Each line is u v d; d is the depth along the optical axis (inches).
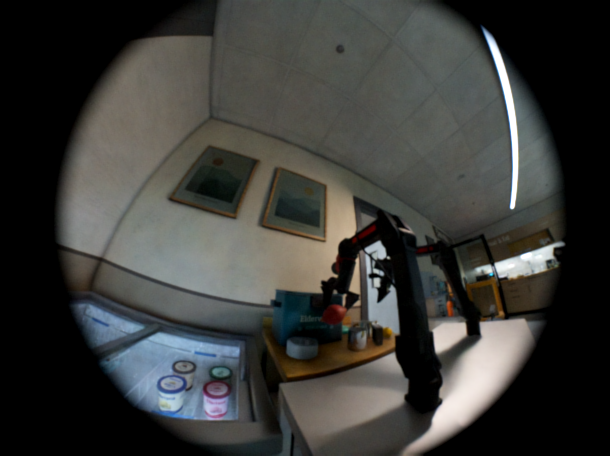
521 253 59.10
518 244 65.99
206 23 13.95
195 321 19.66
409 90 31.44
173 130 27.32
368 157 60.05
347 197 57.31
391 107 38.35
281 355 13.32
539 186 38.89
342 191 57.54
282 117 46.33
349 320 33.08
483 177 52.91
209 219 29.94
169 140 27.50
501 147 34.27
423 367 5.83
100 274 12.00
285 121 47.85
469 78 20.36
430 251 20.98
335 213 49.94
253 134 49.53
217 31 17.87
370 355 13.33
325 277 37.51
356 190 62.95
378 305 70.06
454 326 17.09
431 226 100.19
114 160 13.14
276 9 15.44
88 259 9.98
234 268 28.34
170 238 23.60
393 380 7.80
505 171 43.52
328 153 60.76
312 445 2.67
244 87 35.04
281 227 37.27
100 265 12.52
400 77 28.66
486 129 31.57
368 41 21.67
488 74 16.14
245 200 36.62
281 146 53.36
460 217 94.15
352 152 58.93
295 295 20.55
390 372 9.21
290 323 18.16
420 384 4.83
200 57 20.64
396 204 78.56
